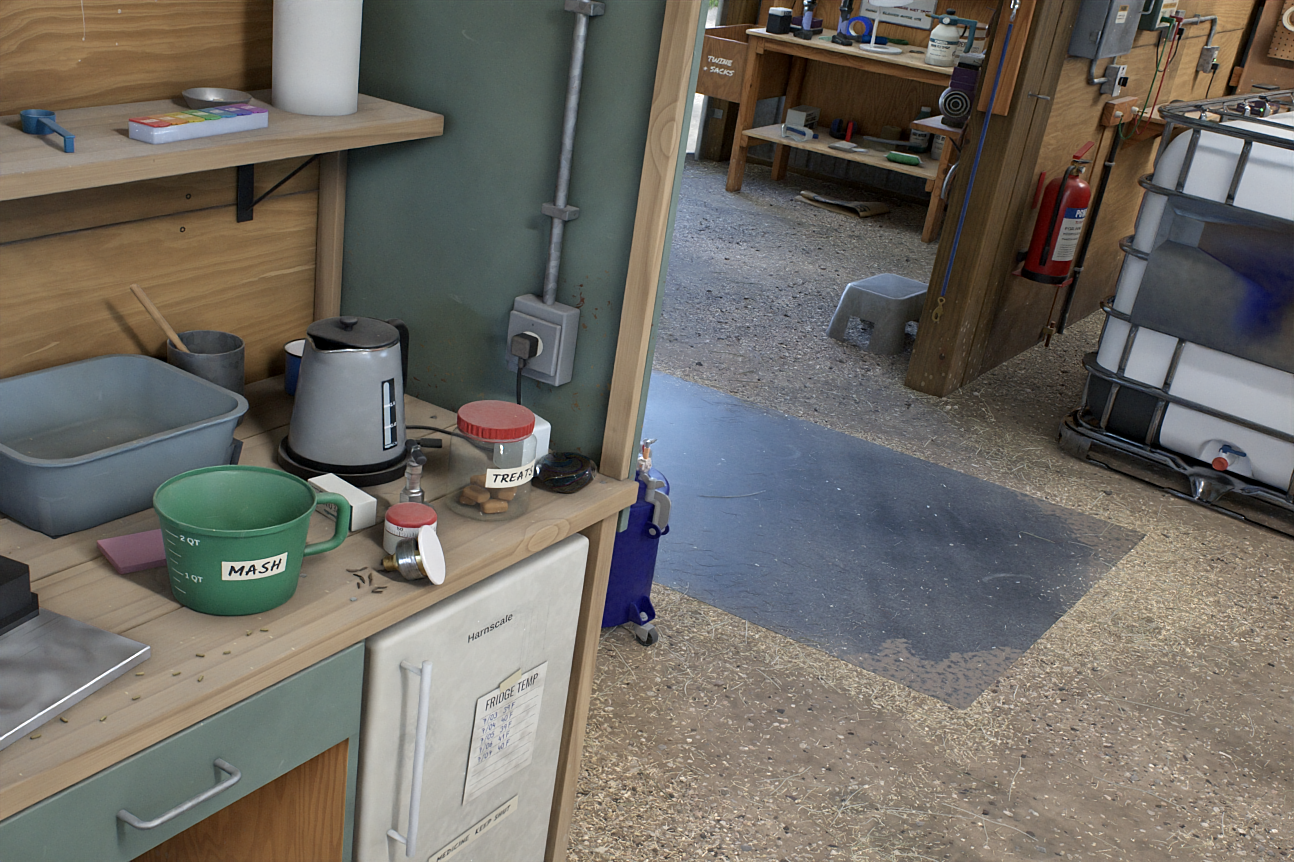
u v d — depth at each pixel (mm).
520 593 1990
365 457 1992
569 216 2003
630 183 1958
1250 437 4222
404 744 1899
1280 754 3180
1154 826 2890
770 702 3141
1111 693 3331
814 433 4544
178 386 2002
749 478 4182
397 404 2005
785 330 5435
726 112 7782
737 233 6610
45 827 1413
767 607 3512
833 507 4067
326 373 1940
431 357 2264
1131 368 4402
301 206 2242
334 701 1716
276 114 1953
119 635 1605
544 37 1958
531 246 2085
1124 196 5791
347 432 1971
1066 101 4830
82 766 1422
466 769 2054
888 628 3485
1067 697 3294
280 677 1617
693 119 8905
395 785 1920
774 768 2925
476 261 2151
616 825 2708
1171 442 4406
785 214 7026
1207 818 2935
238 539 1601
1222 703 3347
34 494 1750
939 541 3946
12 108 1791
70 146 1655
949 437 4645
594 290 2049
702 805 2791
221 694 1548
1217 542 4146
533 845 2318
